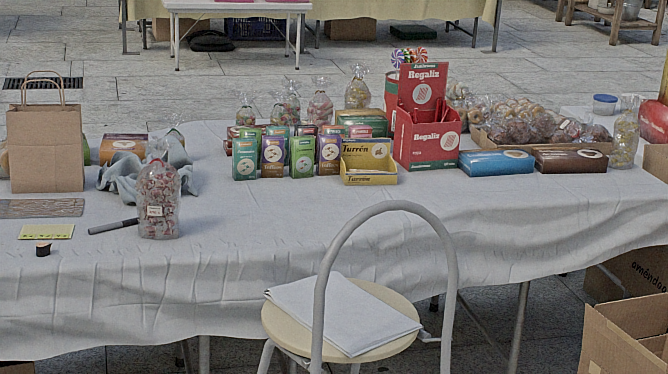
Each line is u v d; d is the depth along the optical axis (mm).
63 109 2350
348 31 7742
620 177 2711
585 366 2616
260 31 7535
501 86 6612
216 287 2084
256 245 2133
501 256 2522
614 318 2616
